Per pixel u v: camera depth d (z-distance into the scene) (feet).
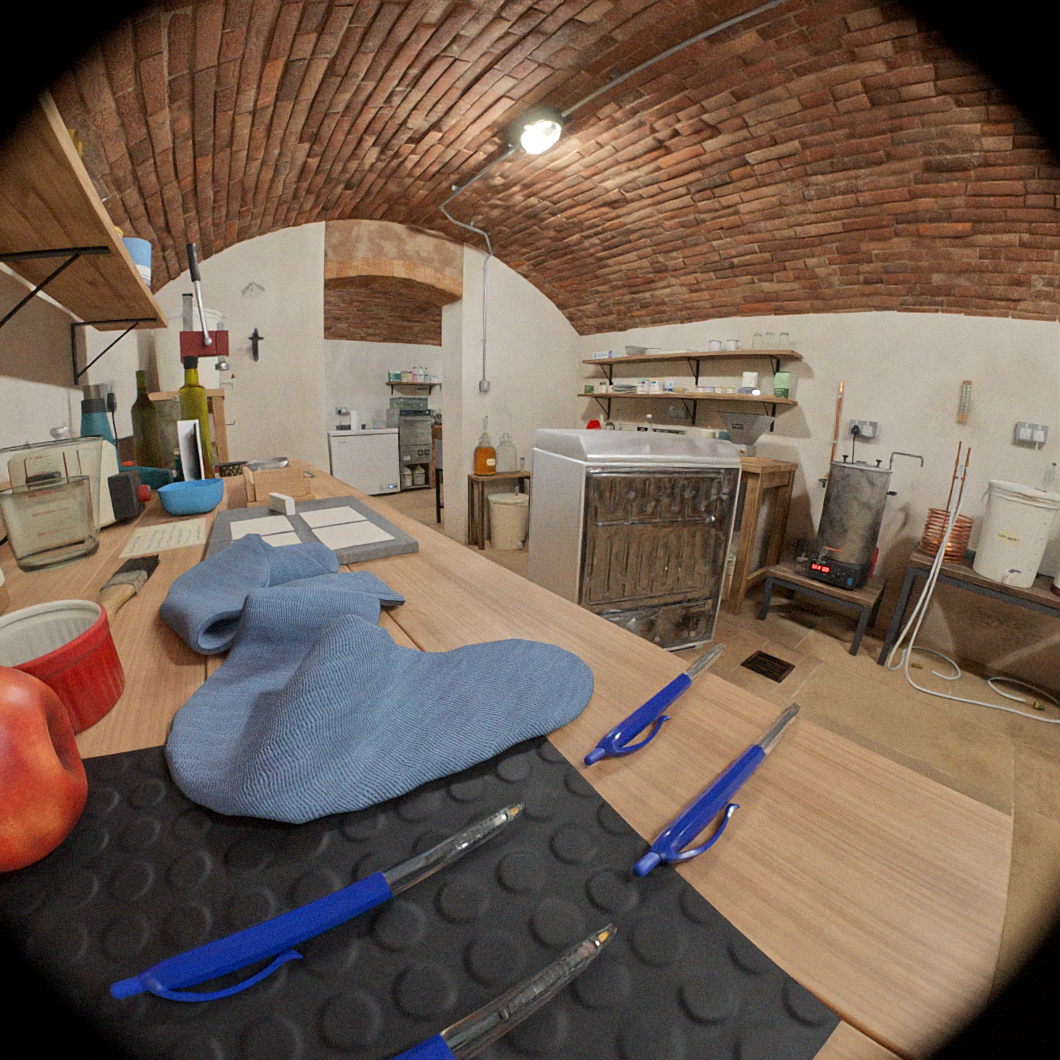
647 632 5.771
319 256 7.252
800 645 6.287
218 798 0.404
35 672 0.423
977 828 0.357
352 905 0.320
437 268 8.776
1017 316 4.037
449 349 10.213
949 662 5.403
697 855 0.398
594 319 10.693
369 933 0.313
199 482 2.067
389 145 4.847
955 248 4.009
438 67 3.314
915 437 5.799
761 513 8.445
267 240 6.580
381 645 0.604
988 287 4.085
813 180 4.415
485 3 2.438
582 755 0.576
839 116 3.264
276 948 0.270
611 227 7.199
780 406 7.700
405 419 17.357
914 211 3.952
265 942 0.267
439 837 0.429
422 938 0.315
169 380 5.355
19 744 0.255
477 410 10.406
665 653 0.843
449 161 5.607
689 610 5.969
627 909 0.347
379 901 0.337
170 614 0.789
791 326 7.152
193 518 1.828
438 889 0.366
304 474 2.213
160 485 2.491
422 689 0.661
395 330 16.987
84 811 0.359
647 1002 0.257
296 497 2.131
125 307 2.459
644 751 0.581
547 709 0.627
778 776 0.513
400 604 1.002
